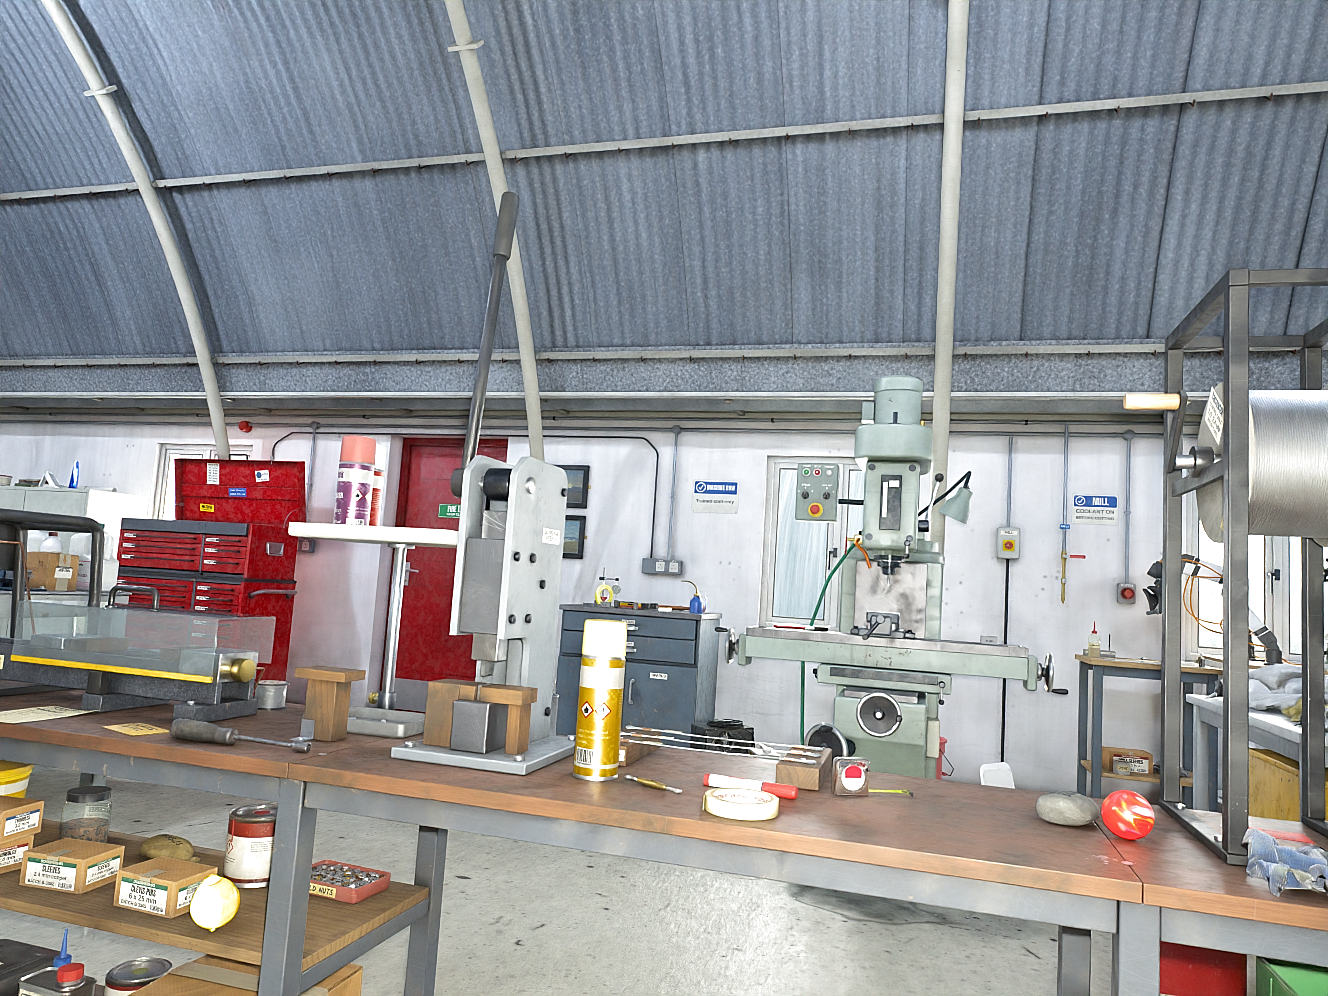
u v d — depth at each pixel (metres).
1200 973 2.275
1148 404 1.191
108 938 2.343
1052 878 0.965
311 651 6.404
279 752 1.310
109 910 1.400
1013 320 4.712
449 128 5.019
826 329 4.987
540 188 5.083
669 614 4.984
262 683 1.688
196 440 6.903
